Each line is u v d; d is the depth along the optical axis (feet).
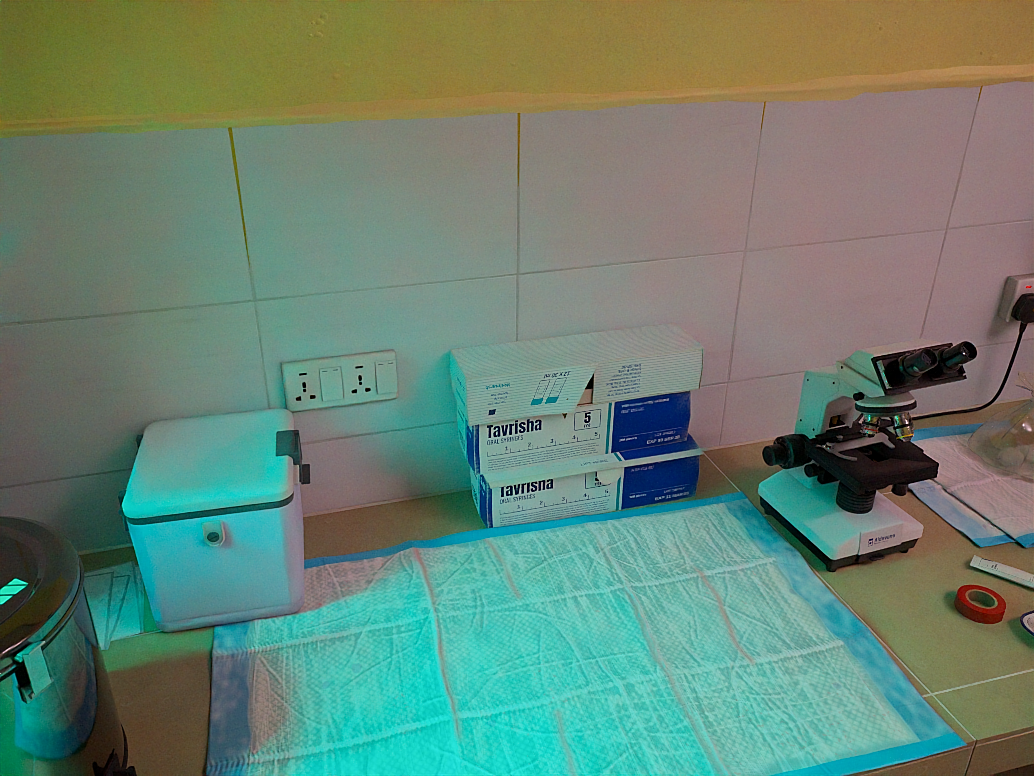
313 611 4.216
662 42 4.367
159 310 4.204
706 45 4.434
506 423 4.580
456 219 4.424
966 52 4.888
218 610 4.074
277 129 3.998
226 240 4.148
